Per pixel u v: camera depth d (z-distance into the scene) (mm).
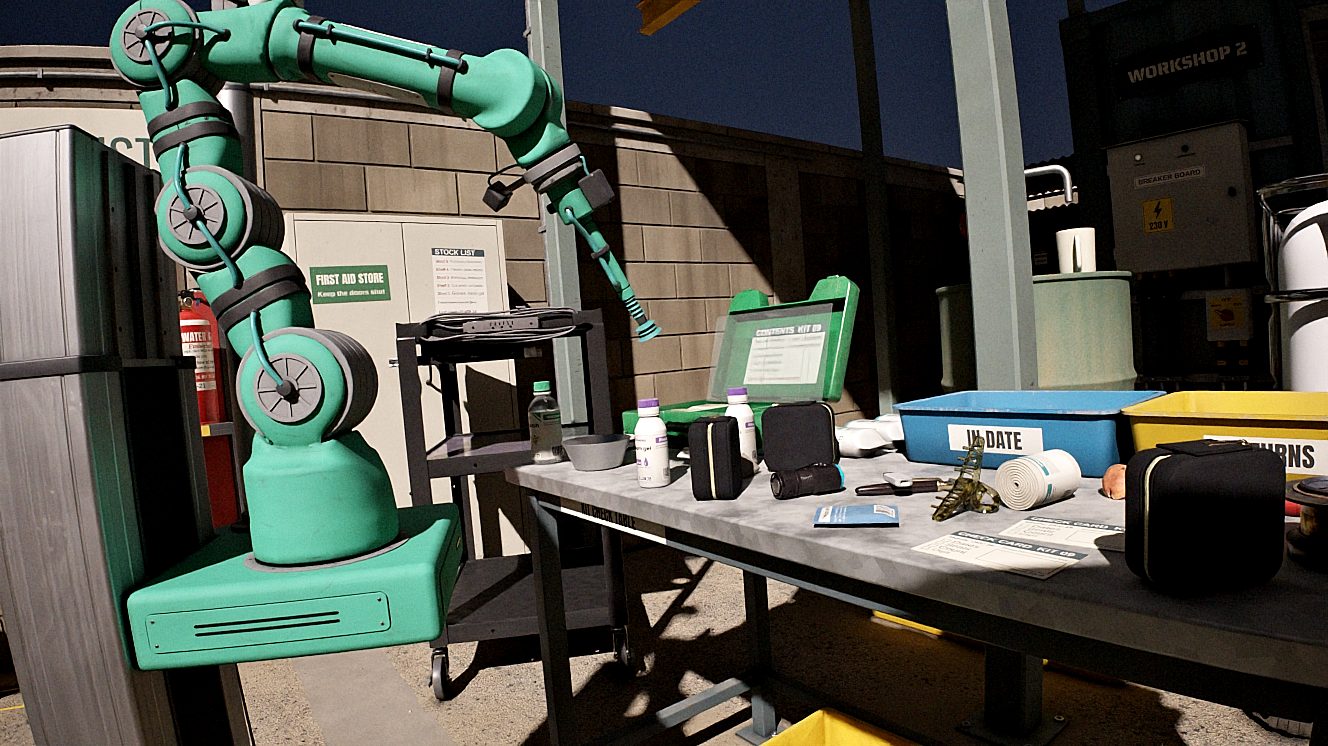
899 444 1120
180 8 640
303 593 618
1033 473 675
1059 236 2056
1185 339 2986
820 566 656
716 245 3937
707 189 3900
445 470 1875
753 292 1530
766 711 1570
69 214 564
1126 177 2922
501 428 2726
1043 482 674
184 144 653
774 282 4214
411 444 1857
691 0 3021
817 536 669
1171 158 2758
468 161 3063
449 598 730
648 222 3653
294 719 1776
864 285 4740
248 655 608
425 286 2550
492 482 2703
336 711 1819
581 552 2550
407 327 1846
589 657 2091
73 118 2161
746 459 1000
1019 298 1399
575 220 752
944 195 5361
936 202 5290
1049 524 630
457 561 836
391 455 2473
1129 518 471
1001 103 1373
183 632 593
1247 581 429
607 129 3478
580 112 3404
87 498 562
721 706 1742
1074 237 1993
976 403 1122
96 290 599
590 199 751
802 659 1967
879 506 716
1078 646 489
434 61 686
